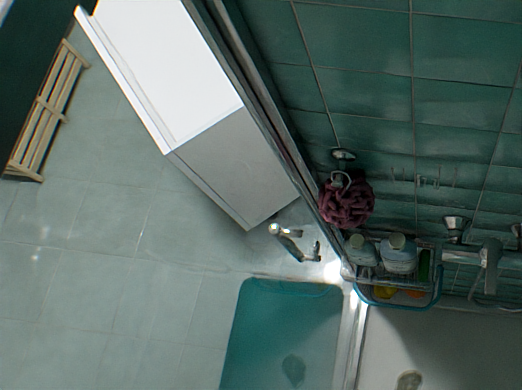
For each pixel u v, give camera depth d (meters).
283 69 0.701
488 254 1.092
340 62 0.669
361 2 0.557
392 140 0.862
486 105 0.720
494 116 0.745
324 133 0.868
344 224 0.976
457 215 1.174
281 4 0.578
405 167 0.960
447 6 0.547
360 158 0.946
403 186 1.051
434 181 1.004
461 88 0.689
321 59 0.669
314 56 0.664
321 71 0.695
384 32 0.601
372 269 1.817
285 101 0.783
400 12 0.566
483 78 0.661
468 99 0.712
